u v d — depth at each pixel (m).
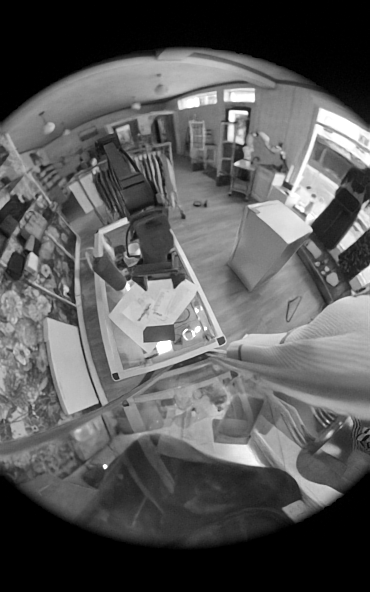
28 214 0.784
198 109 1.492
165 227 0.211
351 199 0.500
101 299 0.640
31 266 0.652
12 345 0.467
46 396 0.553
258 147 1.492
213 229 1.936
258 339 0.584
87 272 1.831
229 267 1.681
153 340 0.554
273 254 0.930
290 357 0.217
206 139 2.127
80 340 1.338
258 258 1.120
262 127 1.014
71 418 0.633
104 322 0.596
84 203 2.278
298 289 1.511
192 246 1.834
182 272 0.332
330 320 0.173
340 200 0.632
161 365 0.517
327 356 0.122
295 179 1.407
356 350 0.082
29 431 0.231
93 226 2.259
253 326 1.406
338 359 0.104
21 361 0.494
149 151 2.218
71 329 1.163
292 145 0.913
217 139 2.107
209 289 1.593
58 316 1.121
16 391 0.333
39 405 0.446
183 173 2.867
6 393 0.249
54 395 0.631
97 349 1.419
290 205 1.603
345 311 0.146
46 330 0.828
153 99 1.349
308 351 0.164
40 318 0.856
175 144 3.474
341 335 0.123
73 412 0.643
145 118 2.011
